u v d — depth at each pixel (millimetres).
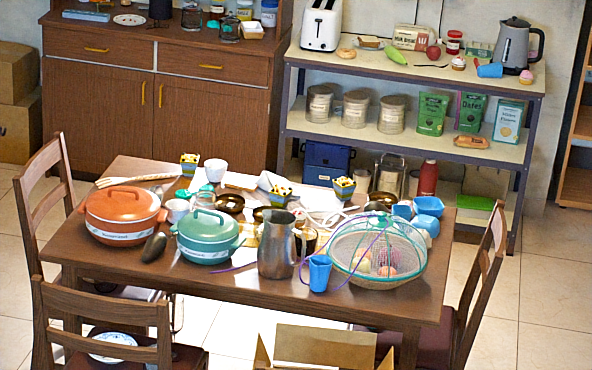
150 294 3912
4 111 5640
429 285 3561
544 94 4940
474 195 5519
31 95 5752
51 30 5286
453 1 5304
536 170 5585
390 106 5219
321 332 3360
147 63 5264
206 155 5411
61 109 5455
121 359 3223
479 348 4621
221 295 3561
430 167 5286
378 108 5556
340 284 3525
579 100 5523
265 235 3479
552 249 5408
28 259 3793
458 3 5303
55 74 5381
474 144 5197
